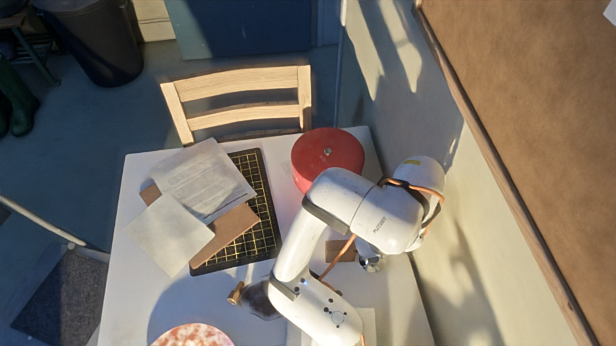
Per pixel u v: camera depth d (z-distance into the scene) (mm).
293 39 2496
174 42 2679
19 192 2022
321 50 2582
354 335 618
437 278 853
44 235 1878
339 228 586
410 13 817
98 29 2108
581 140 384
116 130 2242
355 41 1328
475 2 539
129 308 940
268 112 1206
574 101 386
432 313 911
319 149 1081
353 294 942
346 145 1087
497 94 515
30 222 1920
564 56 392
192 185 1125
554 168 426
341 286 954
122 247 1031
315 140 1101
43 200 1990
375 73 1134
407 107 905
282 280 646
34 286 1264
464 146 656
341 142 1093
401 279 959
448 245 772
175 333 887
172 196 1108
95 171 2083
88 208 1955
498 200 574
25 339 1172
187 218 1064
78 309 1213
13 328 1187
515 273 554
